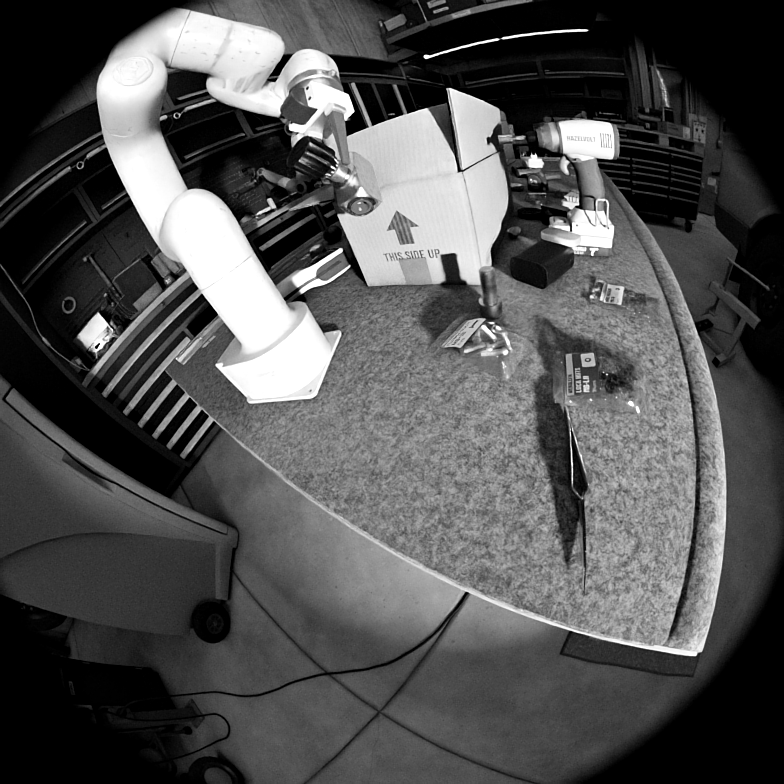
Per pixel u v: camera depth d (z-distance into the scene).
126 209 1.036
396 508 0.214
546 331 0.279
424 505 0.208
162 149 0.188
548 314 0.295
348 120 1.653
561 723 0.294
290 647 0.723
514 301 0.331
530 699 0.400
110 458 1.060
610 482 0.160
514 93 2.322
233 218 0.229
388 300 0.430
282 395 0.350
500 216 0.437
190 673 0.642
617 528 0.137
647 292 0.258
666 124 0.830
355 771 0.319
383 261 0.425
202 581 0.834
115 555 0.526
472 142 0.259
